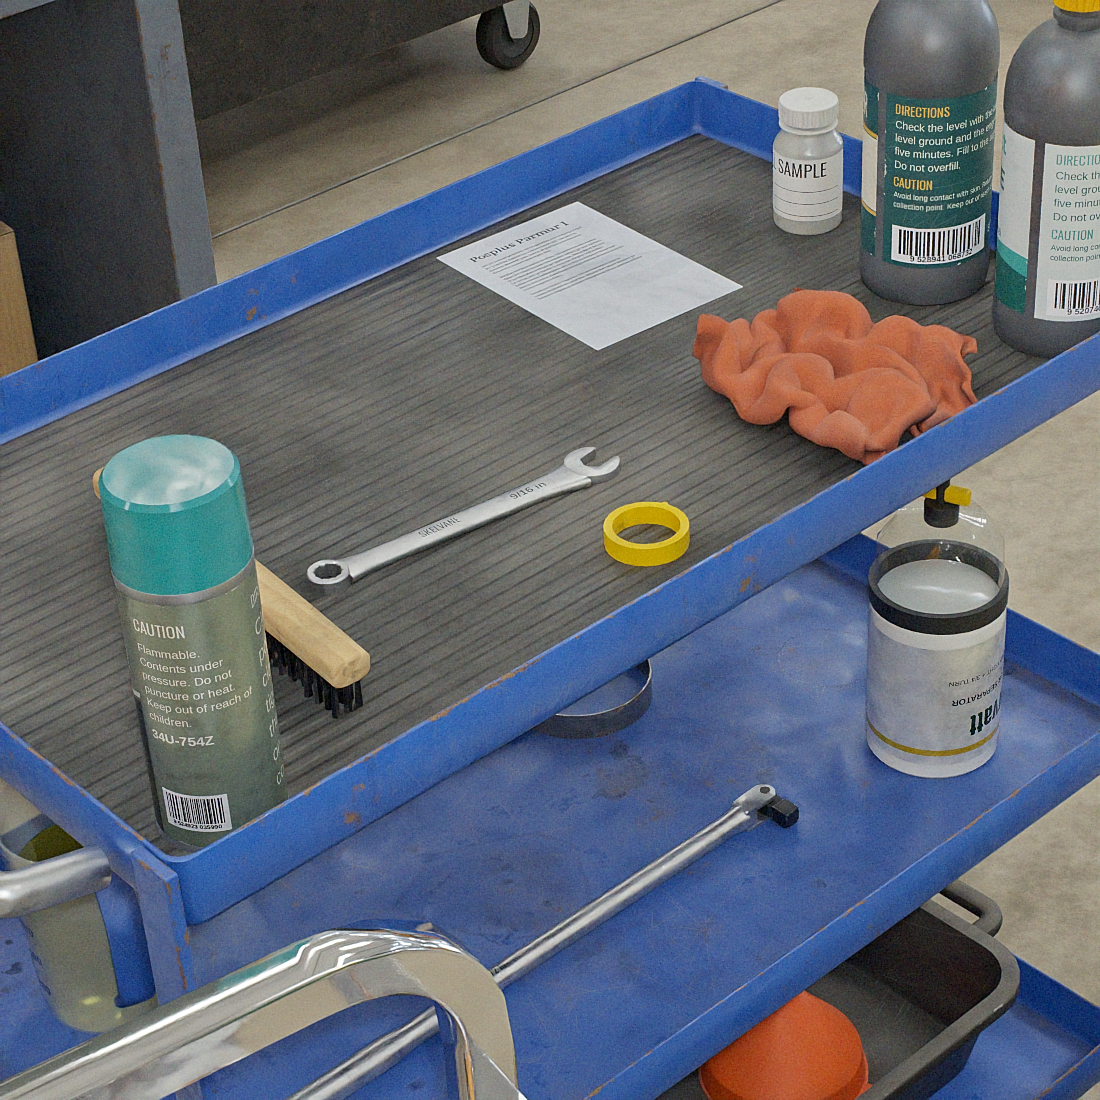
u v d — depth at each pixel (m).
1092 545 2.924
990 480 3.050
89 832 1.235
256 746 1.216
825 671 1.885
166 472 1.152
